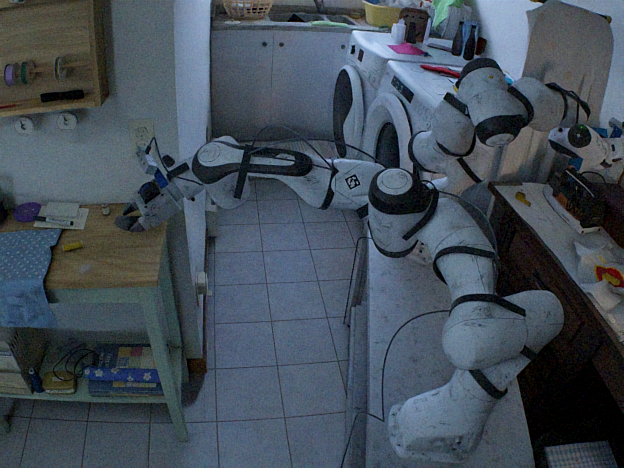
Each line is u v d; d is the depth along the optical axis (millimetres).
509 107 942
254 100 3306
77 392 1388
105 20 985
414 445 900
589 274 1232
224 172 958
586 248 1312
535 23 1429
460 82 1024
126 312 1552
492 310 720
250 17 3072
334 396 1748
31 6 910
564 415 1374
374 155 2336
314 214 2769
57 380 1361
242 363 1847
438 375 1086
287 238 2559
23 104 1019
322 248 2509
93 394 1371
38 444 1400
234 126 3465
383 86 2195
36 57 990
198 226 1913
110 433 1503
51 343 1540
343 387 1786
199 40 1946
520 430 950
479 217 1985
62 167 1195
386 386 1054
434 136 1136
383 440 933
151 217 1058
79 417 1534
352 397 1588
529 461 879
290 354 1906
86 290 1062
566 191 1495
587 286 1155
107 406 1597
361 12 3561
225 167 956
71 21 960
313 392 1757
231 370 1813
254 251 2447
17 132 1048
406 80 1945
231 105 3300
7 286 968
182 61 1269
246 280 2258
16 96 1037
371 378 1071
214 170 955
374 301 1289
